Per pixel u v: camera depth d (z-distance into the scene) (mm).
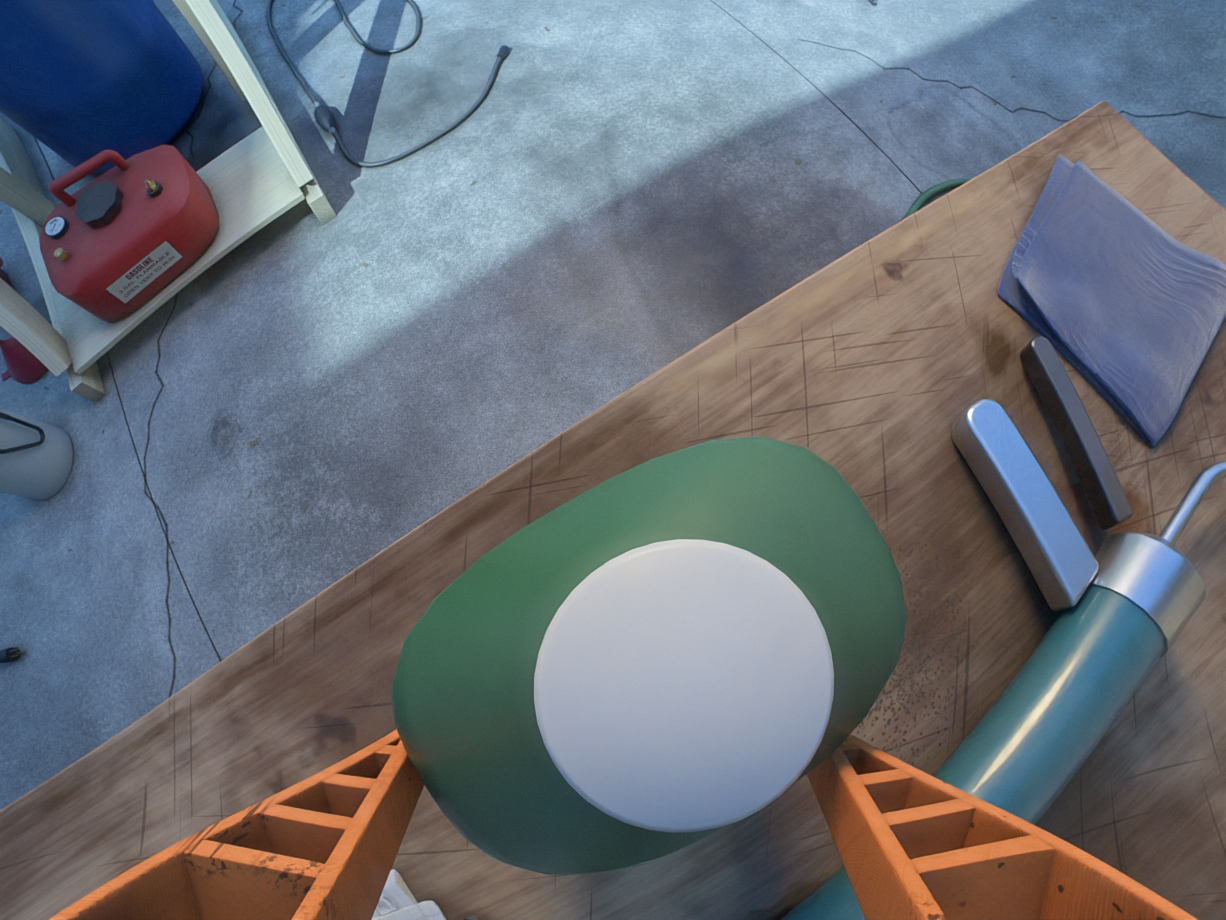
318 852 91
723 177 1346
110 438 1215
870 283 340
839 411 323
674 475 114
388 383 1237
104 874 264
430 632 110
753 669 69
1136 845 267
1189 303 331
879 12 1512
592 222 1317
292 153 1161
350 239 1315
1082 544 270
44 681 1087
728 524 104
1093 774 276
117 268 1035
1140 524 308
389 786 105
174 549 1160
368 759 115
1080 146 372
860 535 115
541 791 96
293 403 1229
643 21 1474
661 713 68
